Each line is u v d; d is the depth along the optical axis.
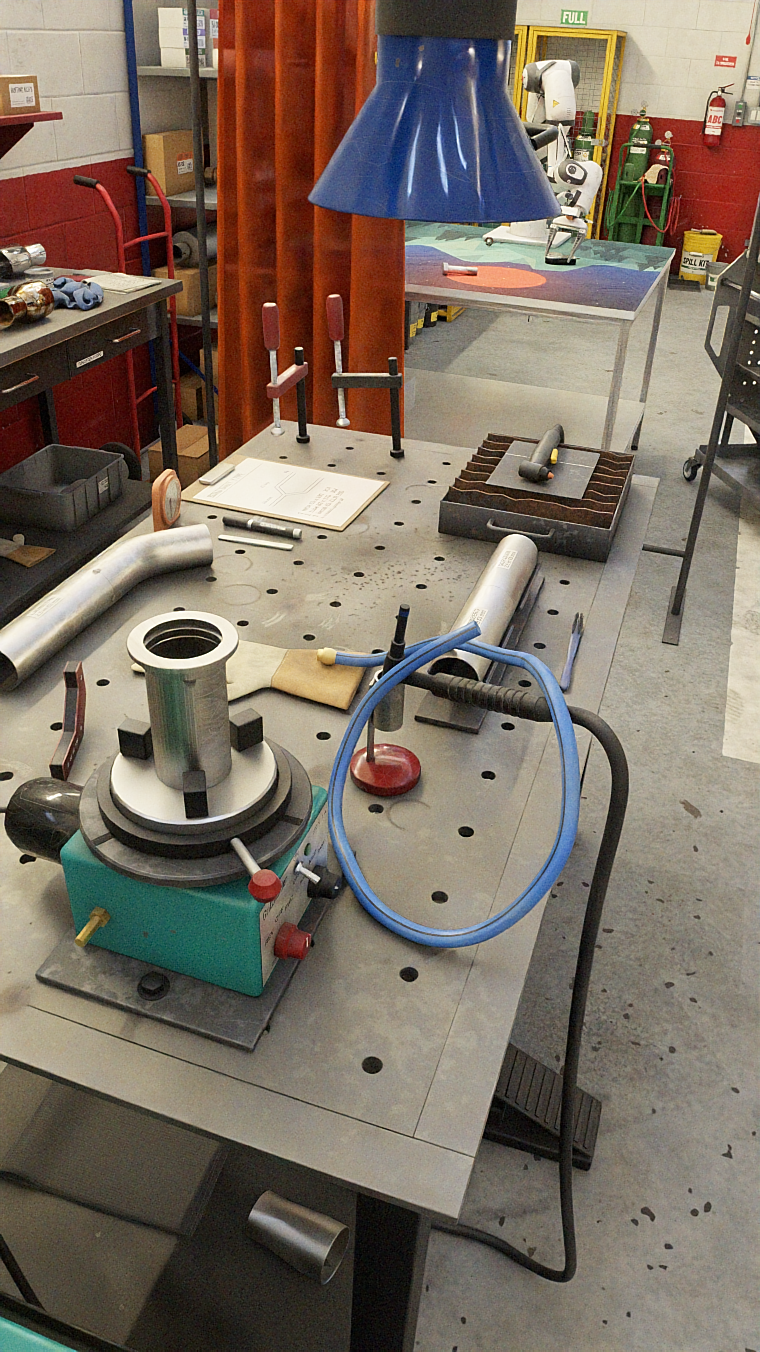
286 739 1.156
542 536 1.546
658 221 7.689
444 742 1.162
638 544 1.635
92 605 1.327
